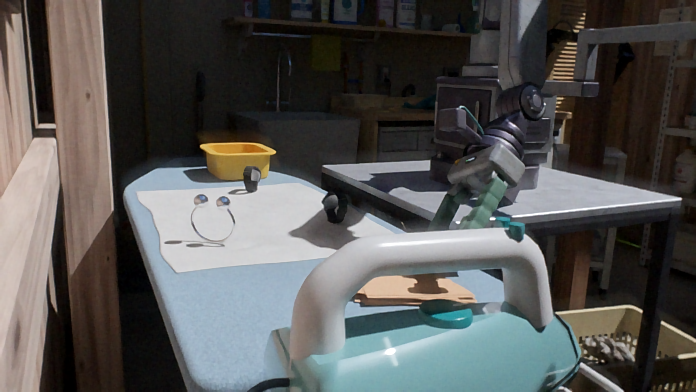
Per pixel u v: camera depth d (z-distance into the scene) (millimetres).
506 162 622
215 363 452
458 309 415
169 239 767
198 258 696
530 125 1088
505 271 436
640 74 3703
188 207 946
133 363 2115
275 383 363
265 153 1178
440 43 3558
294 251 734
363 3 3110
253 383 435
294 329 362
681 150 3484
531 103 679
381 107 3066
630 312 2133
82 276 1057
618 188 1152
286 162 2662
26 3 1073
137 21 2775
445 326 398
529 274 427
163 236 779
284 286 616
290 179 1217
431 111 2950
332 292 354
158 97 2892
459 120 616
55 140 981
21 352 333
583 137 2025
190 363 454
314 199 1033
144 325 2426
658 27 813
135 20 2770
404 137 2811
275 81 3143
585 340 1986
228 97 3048
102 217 1050
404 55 3464
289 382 368
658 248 1095
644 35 838
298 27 2989
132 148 2889
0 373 256
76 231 1036
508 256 413
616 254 3620
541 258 430
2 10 695
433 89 3607
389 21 3185
